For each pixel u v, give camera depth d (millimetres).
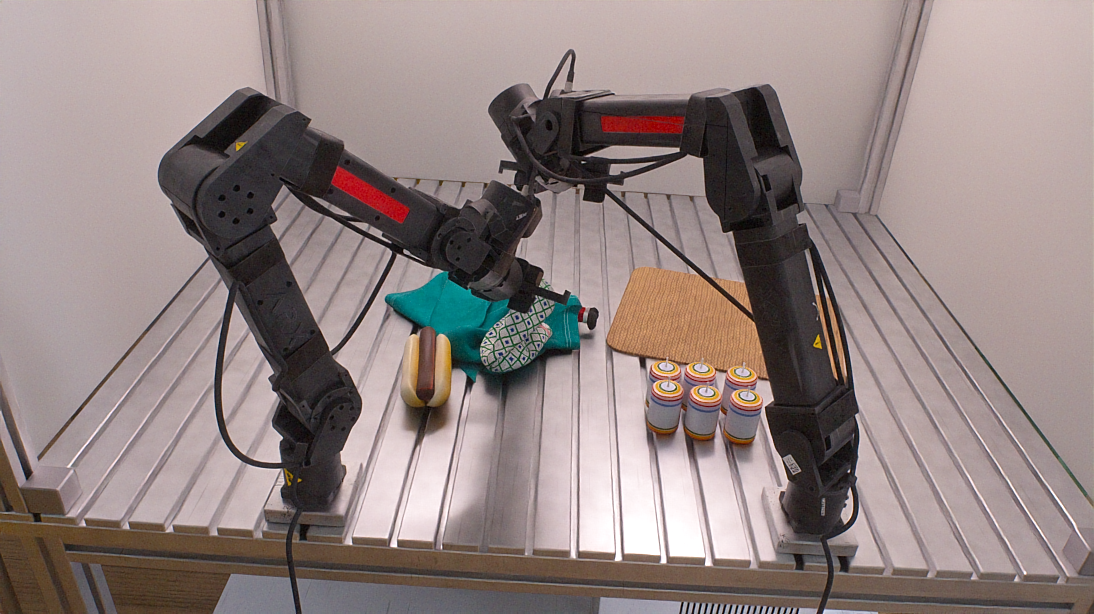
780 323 798
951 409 1096
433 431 999
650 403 1013
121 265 1079
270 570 889
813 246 810
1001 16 1219
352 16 1534
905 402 1104
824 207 1685
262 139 635
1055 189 1062
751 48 1544
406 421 1012
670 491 930
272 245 698
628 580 880
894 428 1053
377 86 1601
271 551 859
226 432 690
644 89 1589
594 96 909
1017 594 863
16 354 871
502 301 1216
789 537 853
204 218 628
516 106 985
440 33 1546
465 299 1246
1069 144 1037
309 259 1365
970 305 1267
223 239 667
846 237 1580
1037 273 1092
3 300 845
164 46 1156
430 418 1020
